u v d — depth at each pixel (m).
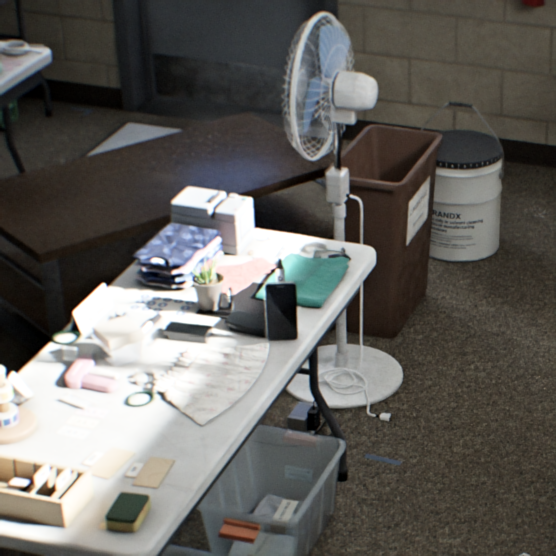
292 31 6.945
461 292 5.766
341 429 4.953
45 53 5.650
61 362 3.802
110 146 6.804
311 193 6.470
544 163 6.772
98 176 5.467
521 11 6.463
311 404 4.938
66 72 7.170
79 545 3.189
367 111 6.872
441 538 4.481
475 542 4.470
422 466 4.790
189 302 4.079
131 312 4.026
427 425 4.988
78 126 7.005
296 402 5.082
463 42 6.596
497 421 5.021
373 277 5.330
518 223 6.285
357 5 6.639
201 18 7.029
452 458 4.832
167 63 7.185
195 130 5.849
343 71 4.675
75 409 3.624
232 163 5.599
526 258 6.020
